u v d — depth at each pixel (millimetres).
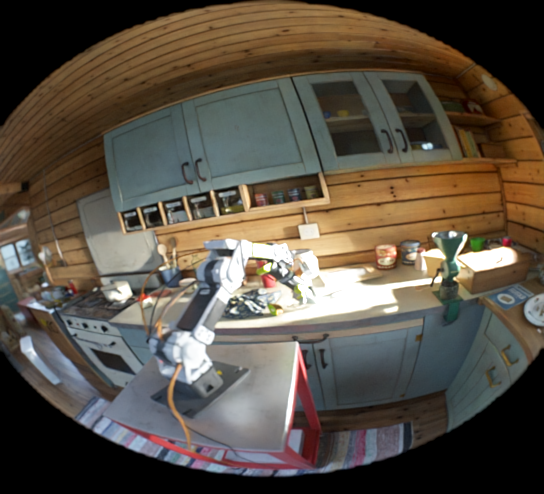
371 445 579
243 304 926
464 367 652
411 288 854
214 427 300
